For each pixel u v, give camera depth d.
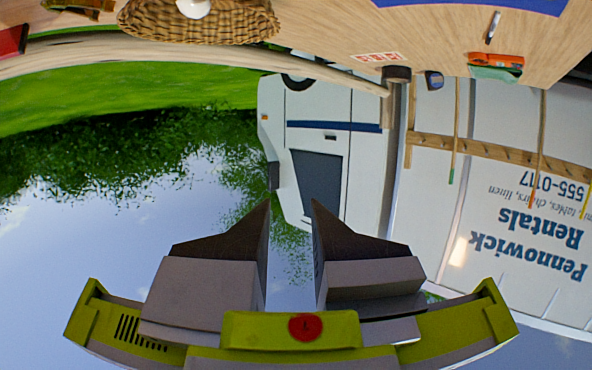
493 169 1.300
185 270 0.074
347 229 0.105
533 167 0.841
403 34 0.422
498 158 0.986
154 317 0.058
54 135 7.343
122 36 0.375
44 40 0.221
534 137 1.032
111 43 0.357
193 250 0.085
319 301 0.094
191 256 0.083
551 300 0.989
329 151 2.259
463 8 0.241
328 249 0.090
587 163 0.737
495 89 1.159
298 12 0.364
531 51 0.275
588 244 0.757
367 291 0.076
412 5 0.283
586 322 0.675
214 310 0.063
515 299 1.243
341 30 0.450
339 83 1.066
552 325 0.947
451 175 1.206
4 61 0.145
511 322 0.061
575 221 0.851
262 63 0.720
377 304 0.077
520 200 1.181
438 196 1.654
